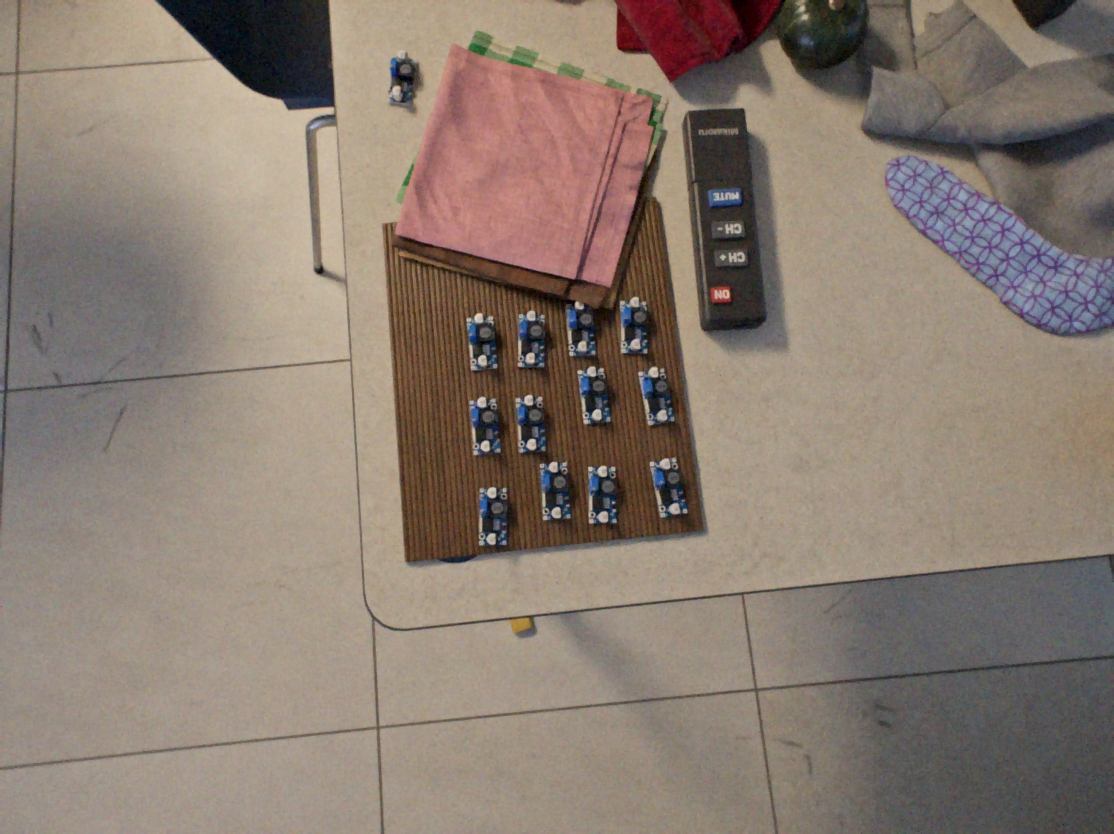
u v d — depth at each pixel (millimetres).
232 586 1256
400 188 594
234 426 1307
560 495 541
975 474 551
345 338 1337
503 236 564
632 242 580
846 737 1212
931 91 580
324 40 951
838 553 540
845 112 606
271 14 946
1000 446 555
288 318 1344
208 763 1205
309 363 1330
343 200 592
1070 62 607
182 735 1212
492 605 534
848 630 1243
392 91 606
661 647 1238
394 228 583
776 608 1250
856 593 1254
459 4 625
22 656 1236
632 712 1219
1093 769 1204
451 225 566
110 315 1346
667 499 536
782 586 536
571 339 560
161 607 1250
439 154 578
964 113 578
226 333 1339
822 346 569
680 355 568
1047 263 571
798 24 575
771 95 609
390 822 1188
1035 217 579
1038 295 567
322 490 1286
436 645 1239
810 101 608
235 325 1342
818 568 538
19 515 1279
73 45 1447
